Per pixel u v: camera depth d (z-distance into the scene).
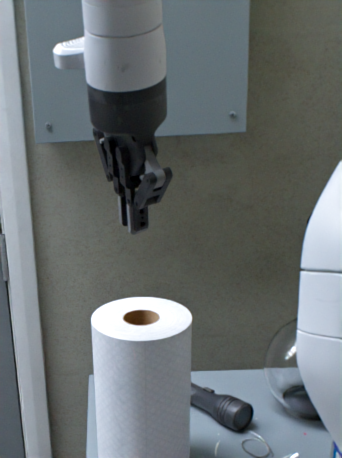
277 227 1.324
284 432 1.088
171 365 0.910
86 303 1.420
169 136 1.267
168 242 1.353
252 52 1.195
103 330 0.918
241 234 1.335
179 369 0.921
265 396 1.177
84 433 1.554
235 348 1.439
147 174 0.713
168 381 0.918
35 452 1.570
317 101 1.221
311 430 1.087
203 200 1.312
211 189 1.302
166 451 0.963
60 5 1.100
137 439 0.952
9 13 1.184
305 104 1.225
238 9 1.083
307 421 1.108
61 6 1.101
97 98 0.698
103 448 0.998
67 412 1.534
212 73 1.127
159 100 0.698
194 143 1.269
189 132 1.170
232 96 1.140
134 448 0.959
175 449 0.970
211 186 1.300
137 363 0.902
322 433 1.078
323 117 1.232
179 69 1.128
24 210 1.332
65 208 1.339
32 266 1.379
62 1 1.097
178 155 1.280
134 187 0.764
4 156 1.292
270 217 1.317
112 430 0.965
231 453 1.054
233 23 1.092
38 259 1.387
